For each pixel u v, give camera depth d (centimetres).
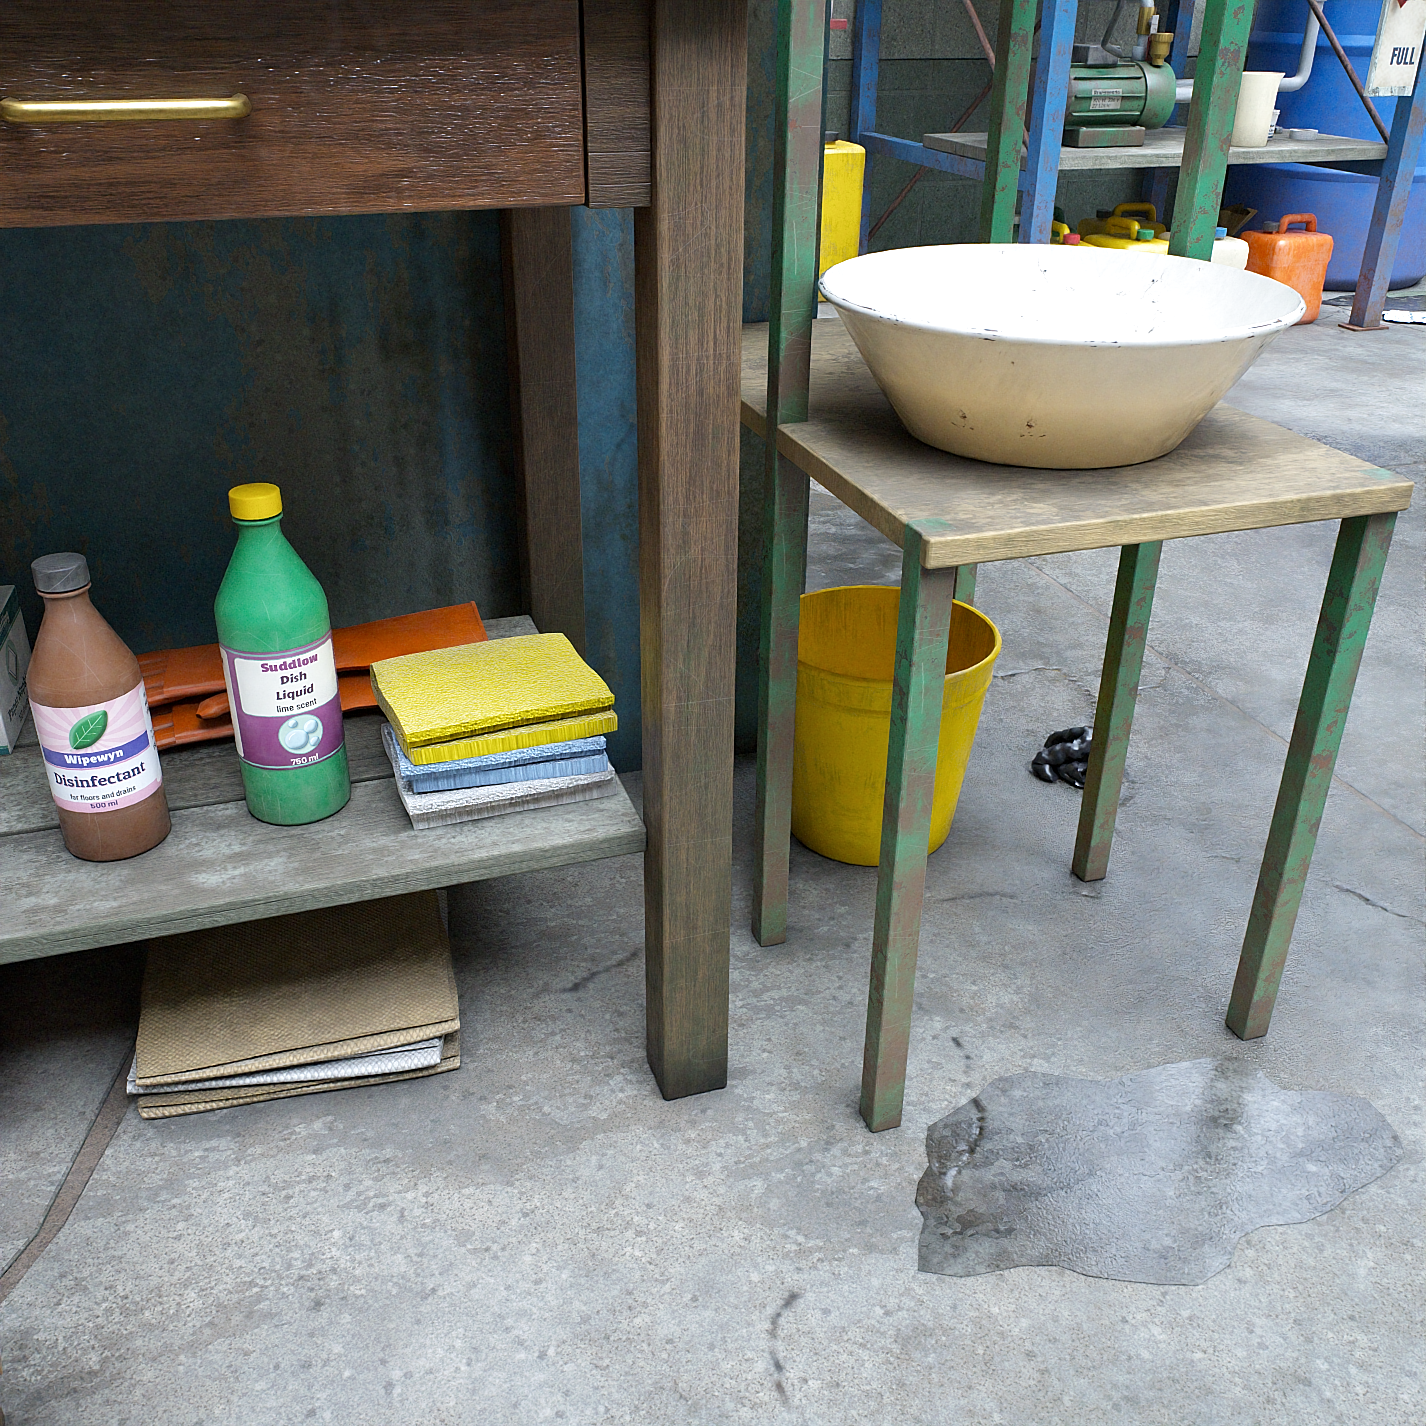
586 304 123.3
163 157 66.5
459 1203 95.1
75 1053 108.0
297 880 90.5
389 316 118.5
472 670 100.2
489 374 123.4
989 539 80.2
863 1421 80.9
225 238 111.8
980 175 314.0
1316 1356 85.0
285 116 67.3
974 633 132.9
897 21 367.4
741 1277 89.8
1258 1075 106.7
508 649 103.6
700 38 71.1
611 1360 84.4
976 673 121.9
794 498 101.9
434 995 107.5
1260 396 281.9
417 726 92.5
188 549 121.8
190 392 116.1
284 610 89.2
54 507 116.8
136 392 114.8
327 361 118.5
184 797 99.5
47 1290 88.5
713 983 100.0
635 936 121.7
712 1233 93.0
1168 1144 100.3
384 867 91.9
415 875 92.1
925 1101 104.1
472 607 118.1
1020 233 300.9
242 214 68.7
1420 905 126.6
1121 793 143.7
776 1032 110.7
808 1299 88.4
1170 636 178.4
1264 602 188.5
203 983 108.2
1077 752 144.4
